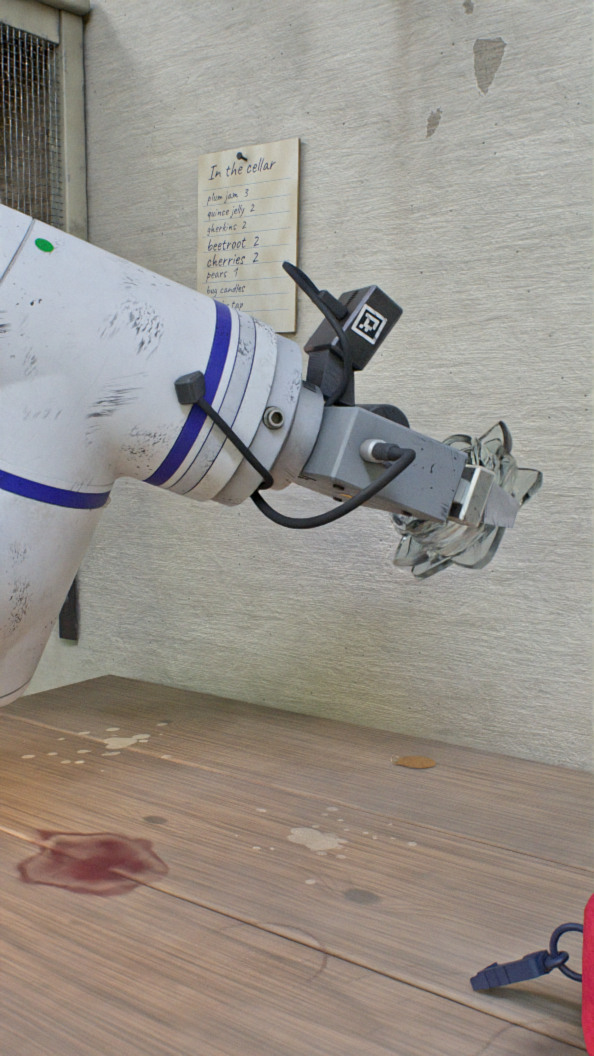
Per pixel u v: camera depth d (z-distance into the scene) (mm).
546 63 666
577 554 679
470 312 713
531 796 612
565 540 683
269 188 803
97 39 916
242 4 814
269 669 846
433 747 708
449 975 412
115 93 907
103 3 908
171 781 642
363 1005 391
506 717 719
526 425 694
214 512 870
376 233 754
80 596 983
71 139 912
